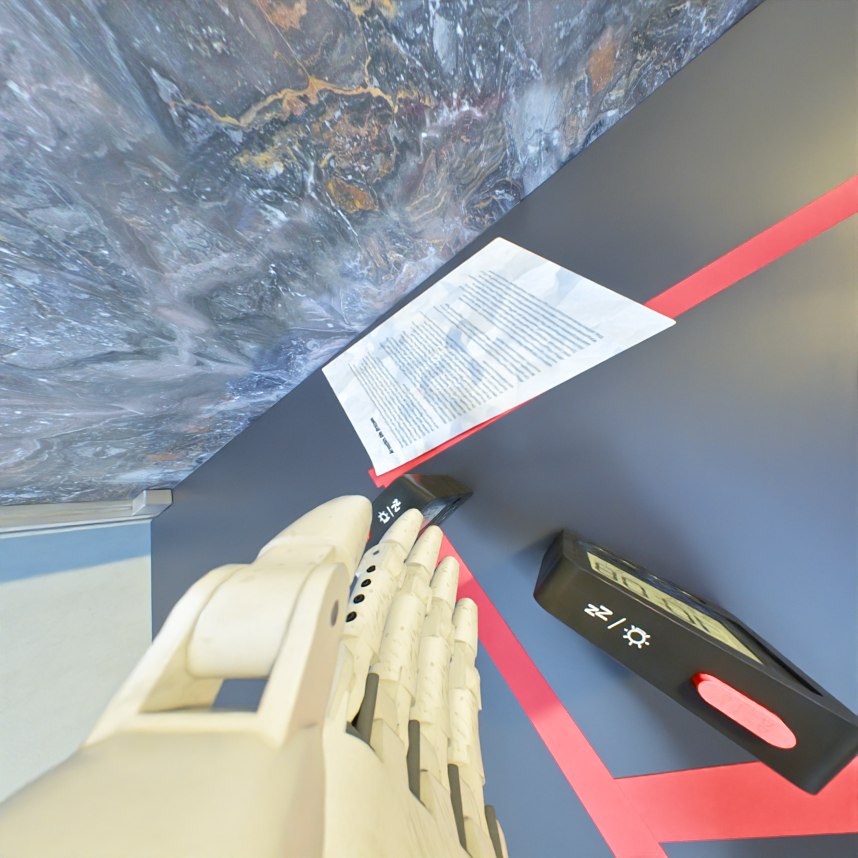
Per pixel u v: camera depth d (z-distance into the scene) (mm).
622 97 236
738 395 155
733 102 206
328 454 302
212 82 146
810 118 179
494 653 174
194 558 366
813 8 198
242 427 401
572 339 210
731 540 140
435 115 195
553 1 172
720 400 158
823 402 139
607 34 196
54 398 253
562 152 254
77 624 486
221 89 149
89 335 222
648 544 155
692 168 206
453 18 162
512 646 170
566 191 254
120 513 413
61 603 492
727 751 122
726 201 188
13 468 299
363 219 233
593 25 189
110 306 211
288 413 362
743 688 79
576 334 209
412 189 229
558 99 218
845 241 153
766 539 135
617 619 96
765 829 112
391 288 303
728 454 150
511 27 174
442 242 282
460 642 107
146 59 133
